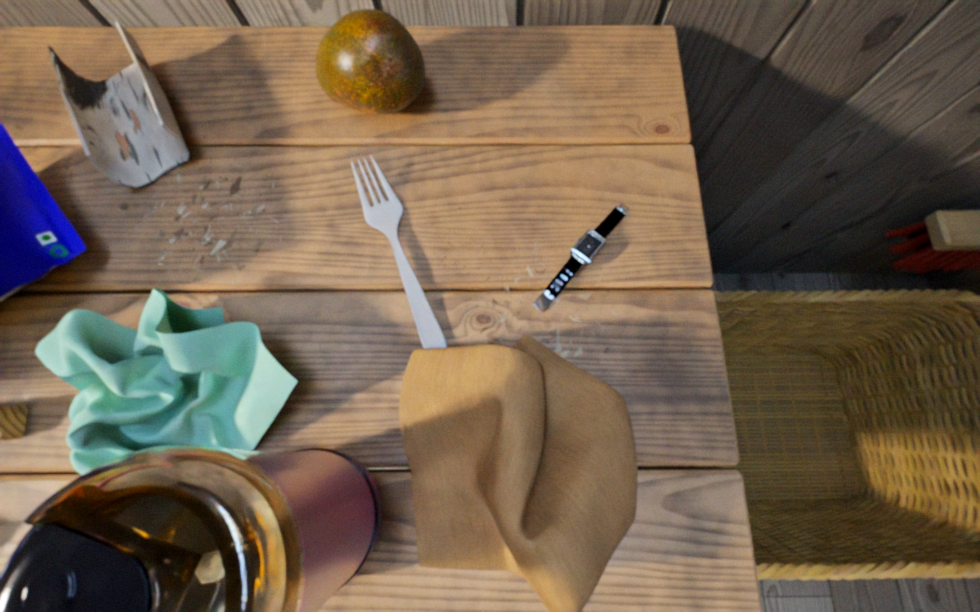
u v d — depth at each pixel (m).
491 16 0.422
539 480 0.280
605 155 0.376
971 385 0.775
